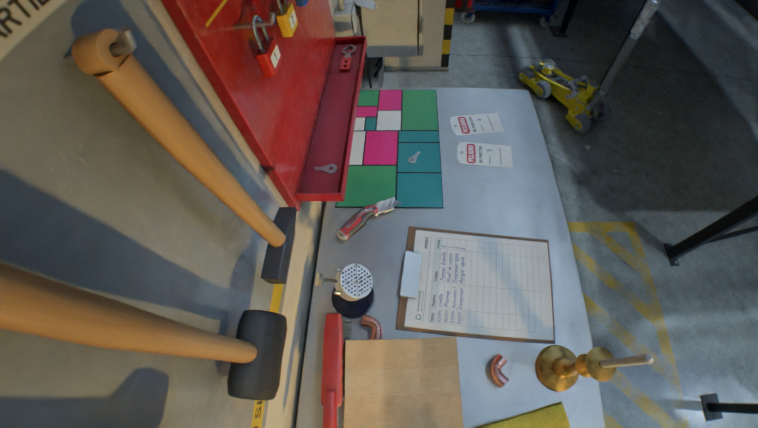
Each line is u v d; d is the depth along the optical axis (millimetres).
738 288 1409
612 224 1654
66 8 136
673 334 1330
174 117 187
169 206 235
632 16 2835
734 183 1754
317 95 641
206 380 271
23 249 123
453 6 1900
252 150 406
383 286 642
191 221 263
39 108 129
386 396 532
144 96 163
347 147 572
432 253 670
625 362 346
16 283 95
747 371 1198
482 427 491
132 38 135
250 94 364
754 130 1997
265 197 416
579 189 1779
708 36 2687
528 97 909
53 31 131
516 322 588
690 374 1229
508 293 618
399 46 1146
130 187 194
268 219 330
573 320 586
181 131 194
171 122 185
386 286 642
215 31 282
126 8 177
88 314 125
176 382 230
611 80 1700
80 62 133
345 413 500
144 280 206
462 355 567
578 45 2532
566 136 1990
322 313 618
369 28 1082
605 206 1713
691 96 2193
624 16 2828
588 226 1655
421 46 1144
